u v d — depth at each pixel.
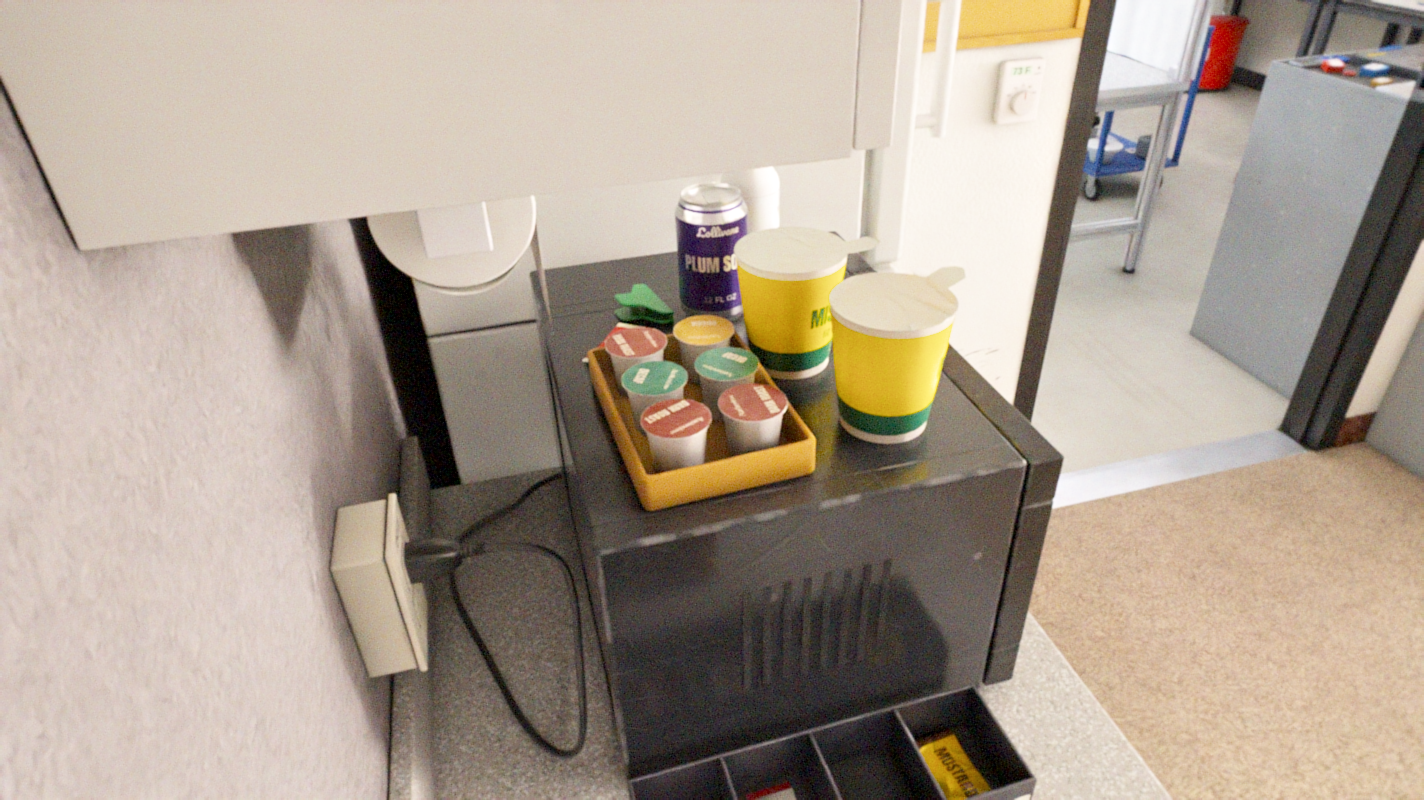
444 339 1.032
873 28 0.358
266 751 0.425
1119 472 2.490
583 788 0.742
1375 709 1.830
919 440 0.683
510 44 0.324
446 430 1.623
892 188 1.084
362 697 0.634
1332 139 2.478
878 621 0.707
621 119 0.349
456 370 1.056
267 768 0.422
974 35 1.603
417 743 0.704
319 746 0.511
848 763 0.751
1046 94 1.718
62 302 0.306
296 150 0.323
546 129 0.343
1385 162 2.207
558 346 0.819
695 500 0.628
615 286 0.920
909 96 1.027
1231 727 1.804
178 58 0.298
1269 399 2.777
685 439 0.615
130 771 0.296
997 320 1.983
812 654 0.707
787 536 0.630
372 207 0.341
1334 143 2.475
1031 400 2.136
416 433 1.190
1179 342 3.082
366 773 0.607
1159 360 2.987
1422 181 2.128
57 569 0.274
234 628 0.412
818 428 0.699
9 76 0.289
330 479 0.653
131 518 0.329
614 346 0.717
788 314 0.718
